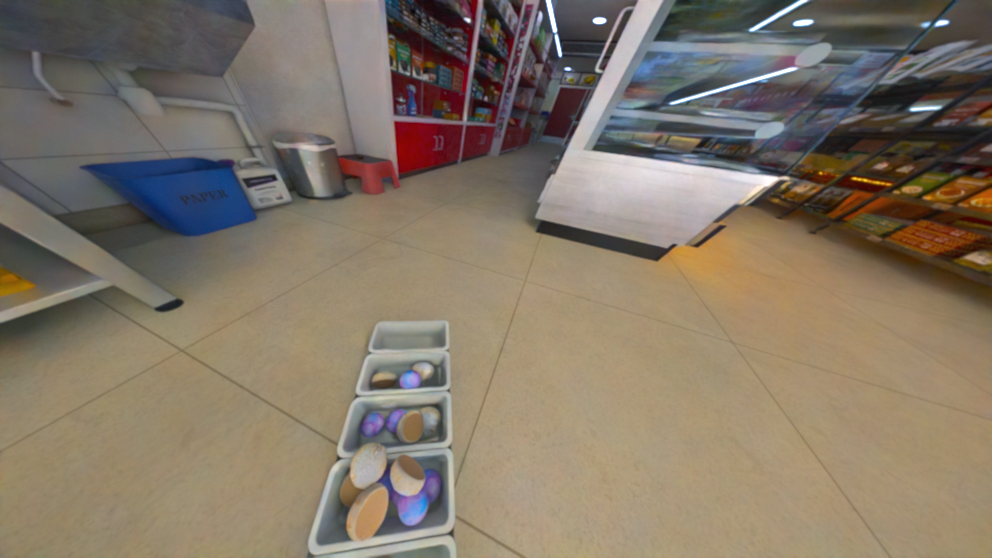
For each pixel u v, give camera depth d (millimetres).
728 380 513
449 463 290
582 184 881
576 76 6137
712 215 790
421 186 1576
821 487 363
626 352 550
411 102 1518
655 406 446
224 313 523
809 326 710
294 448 336
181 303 529
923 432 458
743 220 1716
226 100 861
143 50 532
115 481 290
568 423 403
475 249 902
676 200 800
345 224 966
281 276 649
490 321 588
